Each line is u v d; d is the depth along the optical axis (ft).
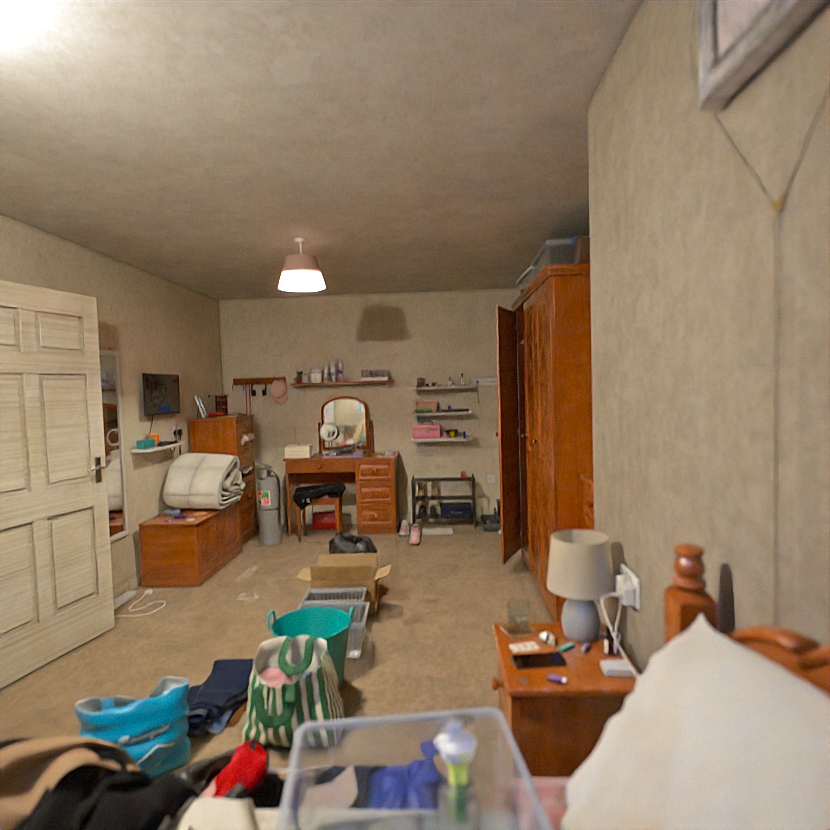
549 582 5.787
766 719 2.098
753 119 3.145
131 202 9.248
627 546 5.532
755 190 3.146
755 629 2.750
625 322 5.404
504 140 7.337
